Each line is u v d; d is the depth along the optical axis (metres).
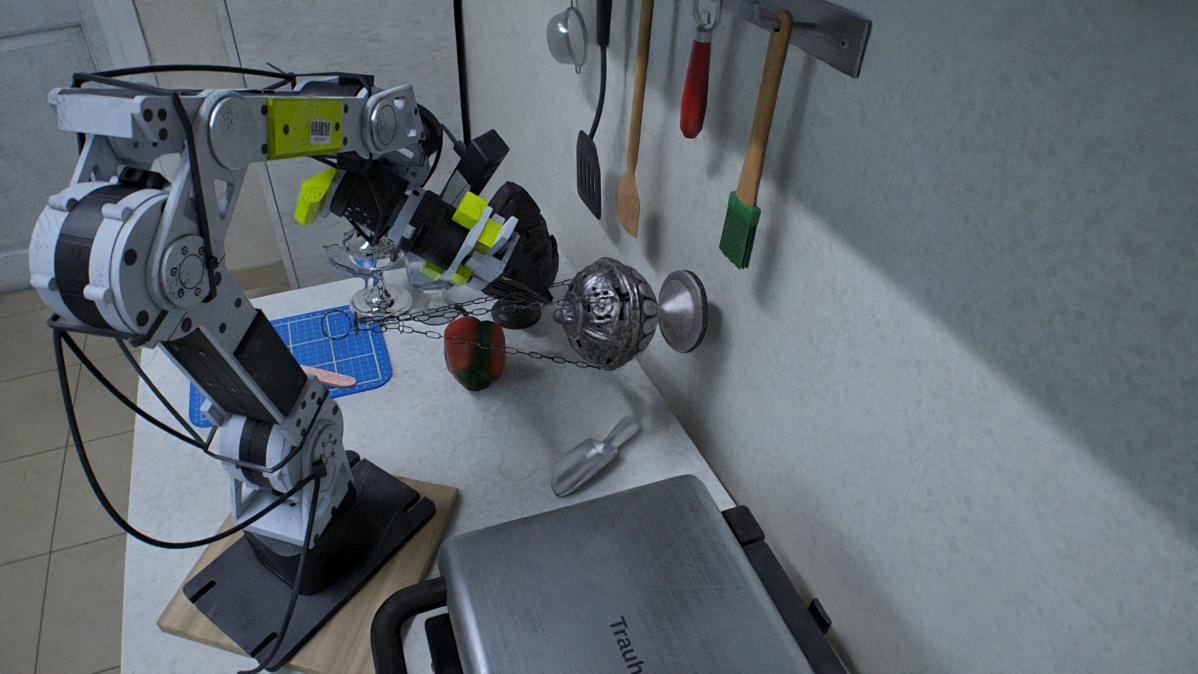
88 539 1.514
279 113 0.443
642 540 0.574
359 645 0.598
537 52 1.090
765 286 0.659
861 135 0.499
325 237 1.633
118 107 0.343
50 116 1.925
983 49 0.390
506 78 1.276
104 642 1.338
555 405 0.850
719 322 0.757
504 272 0.644
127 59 1.695
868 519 0.592
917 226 0.470
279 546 0.584
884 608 0.597
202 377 0.493
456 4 1.496
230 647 0.593
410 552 0.671
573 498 0.748
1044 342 0.398
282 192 1.526
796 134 0.566
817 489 0.654
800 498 0.685
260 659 0.574
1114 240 0.346
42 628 1.348
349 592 0.626
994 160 0.402
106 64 1.907
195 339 0.441
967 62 0.402
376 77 1.457
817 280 0.585
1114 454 0.371
